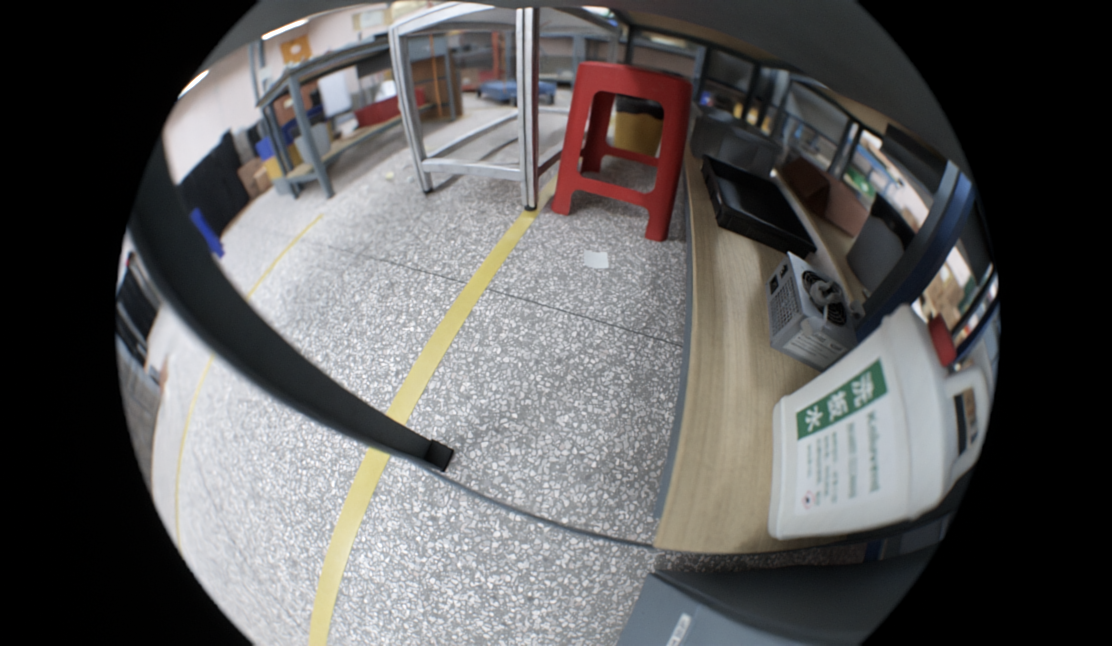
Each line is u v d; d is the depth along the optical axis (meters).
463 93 2.657
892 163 0.247
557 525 0.230
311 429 0.396
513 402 0.472
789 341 0.310
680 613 0.144
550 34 1.818
